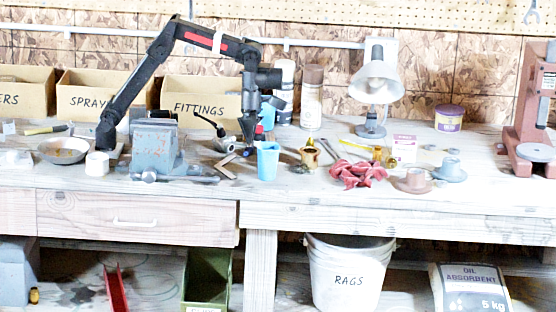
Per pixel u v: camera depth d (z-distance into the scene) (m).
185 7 3.751
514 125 3.716
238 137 3.675
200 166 3.419
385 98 3.654
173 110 3.699
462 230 3.361
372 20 3.742
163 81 3.766
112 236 3.406
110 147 3.485
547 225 3.344
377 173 3.357
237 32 3.802
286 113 3.763
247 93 3.369
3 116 3.735
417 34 3.779
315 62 3.829
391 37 3.779
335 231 3.379
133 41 3.828
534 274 4.003
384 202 3.331
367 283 3.598
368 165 3.429
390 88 3.647
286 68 3.703
